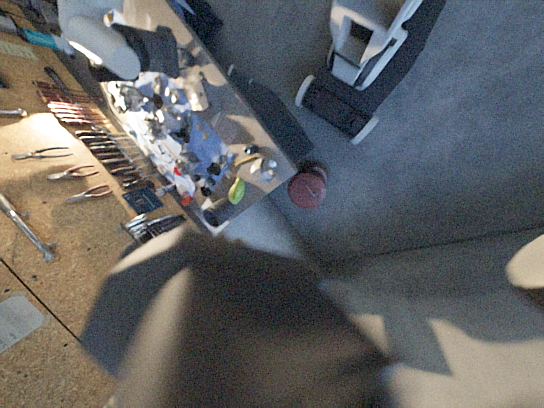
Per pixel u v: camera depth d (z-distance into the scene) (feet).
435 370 2.195
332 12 1.002
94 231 2.110
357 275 4.518
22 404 1.232
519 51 1.971
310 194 3.203
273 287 0.172
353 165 3.775
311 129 3.868
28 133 2.082
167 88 1.902
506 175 2.572
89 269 1.913
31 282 1.572
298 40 3.151
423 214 3.506
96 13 0.882
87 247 1.991
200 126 1.943
